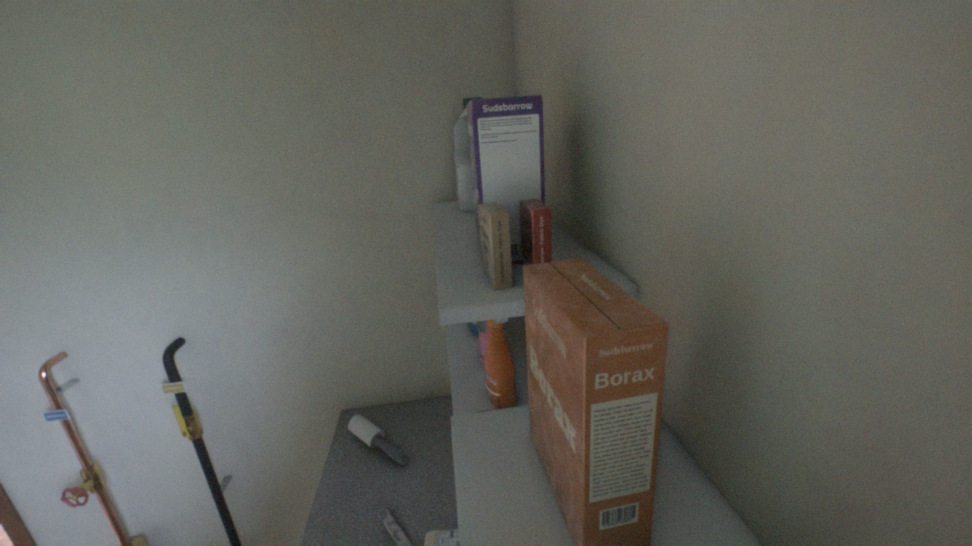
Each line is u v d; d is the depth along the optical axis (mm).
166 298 1172
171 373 1153
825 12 242
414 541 902
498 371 729
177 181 1080
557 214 831
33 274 1108
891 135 214
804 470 292
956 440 200
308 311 1236
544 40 792
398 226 1189
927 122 198
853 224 239
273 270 1184
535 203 537
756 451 338
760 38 290
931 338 206
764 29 286
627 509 321
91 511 1361
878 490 241
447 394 1388
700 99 360
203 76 1013
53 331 1162
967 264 189
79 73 980
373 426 1181
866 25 220
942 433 206
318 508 1000
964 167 186
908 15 201
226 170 1086
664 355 281
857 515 256
